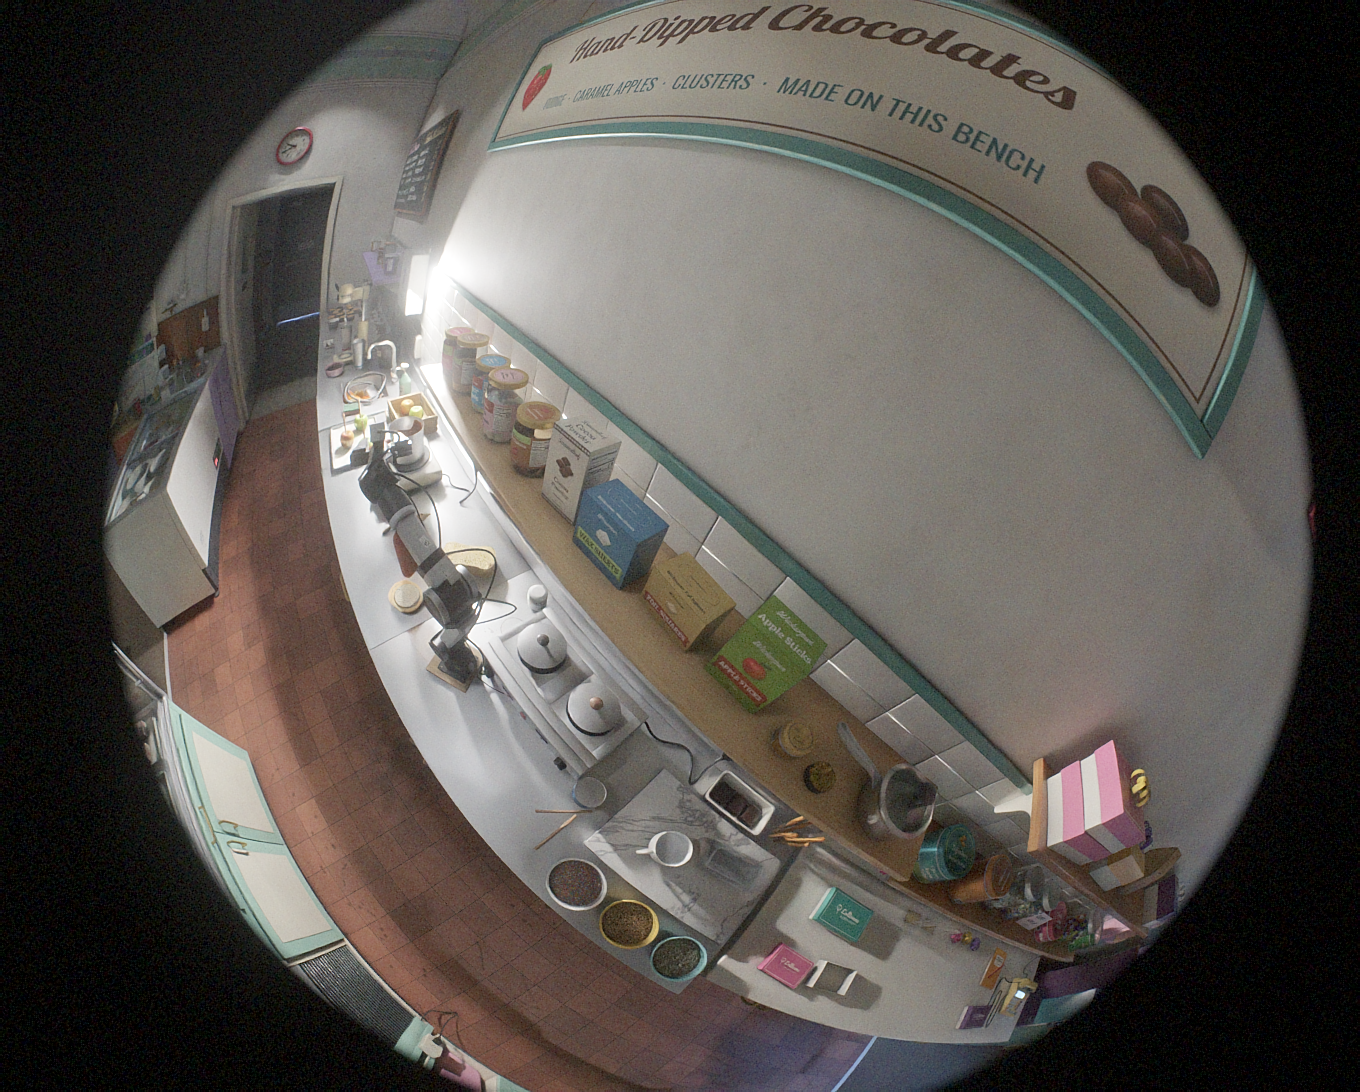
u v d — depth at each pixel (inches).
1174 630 8.57
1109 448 10.31
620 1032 17.92
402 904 22.31
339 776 31.72
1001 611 16.35
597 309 25.92
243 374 47.09
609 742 30.16
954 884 16.88
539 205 25.46
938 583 18.37
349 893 17.21
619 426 27.99
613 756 32.73
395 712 46.74
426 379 31.24
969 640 17.98
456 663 29.01
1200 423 5.48
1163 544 8.90
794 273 17.04
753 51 9.59
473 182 30.88
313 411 77.31
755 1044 18.67
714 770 35.62
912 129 9.04
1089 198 5.37
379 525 36.84
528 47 15.31
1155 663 9.60
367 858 24.72
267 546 45.93
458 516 44.41
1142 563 10.04
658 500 28.45
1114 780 8.69
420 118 36.93
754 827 31.31
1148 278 5.19
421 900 25.03
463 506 45.92
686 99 13.81
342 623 50.44
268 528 48.19
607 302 25.10
